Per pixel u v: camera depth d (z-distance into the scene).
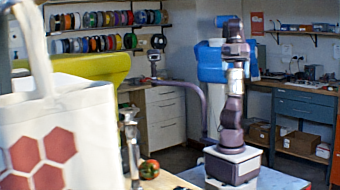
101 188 0.555
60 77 0.823
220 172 1.416
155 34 4.074
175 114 3.984
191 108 4.015
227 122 1.390
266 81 3.239
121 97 3.964
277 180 1.489
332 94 2.616
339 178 2.571
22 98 0.561
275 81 3.160
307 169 3.212
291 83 2.981
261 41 3.955
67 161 0.514
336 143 2.574
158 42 4.042
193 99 3.957
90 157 0.534
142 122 3.847
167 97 3.878
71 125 0.511
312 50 3.393
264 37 3.906
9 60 0.549
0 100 0.521
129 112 0.947
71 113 0.509
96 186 0.547
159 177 1.231
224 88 2.701
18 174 0.458
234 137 1.392
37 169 0.485
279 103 3.149
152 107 3.771
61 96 0.498
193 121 4.024
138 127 3.941
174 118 3.983
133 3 3.872
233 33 1.121
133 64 3.999
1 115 0.435
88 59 2.070
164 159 3.782
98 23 3.425
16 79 0.860
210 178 1.466
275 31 3.459
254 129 3.651
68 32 3.446
